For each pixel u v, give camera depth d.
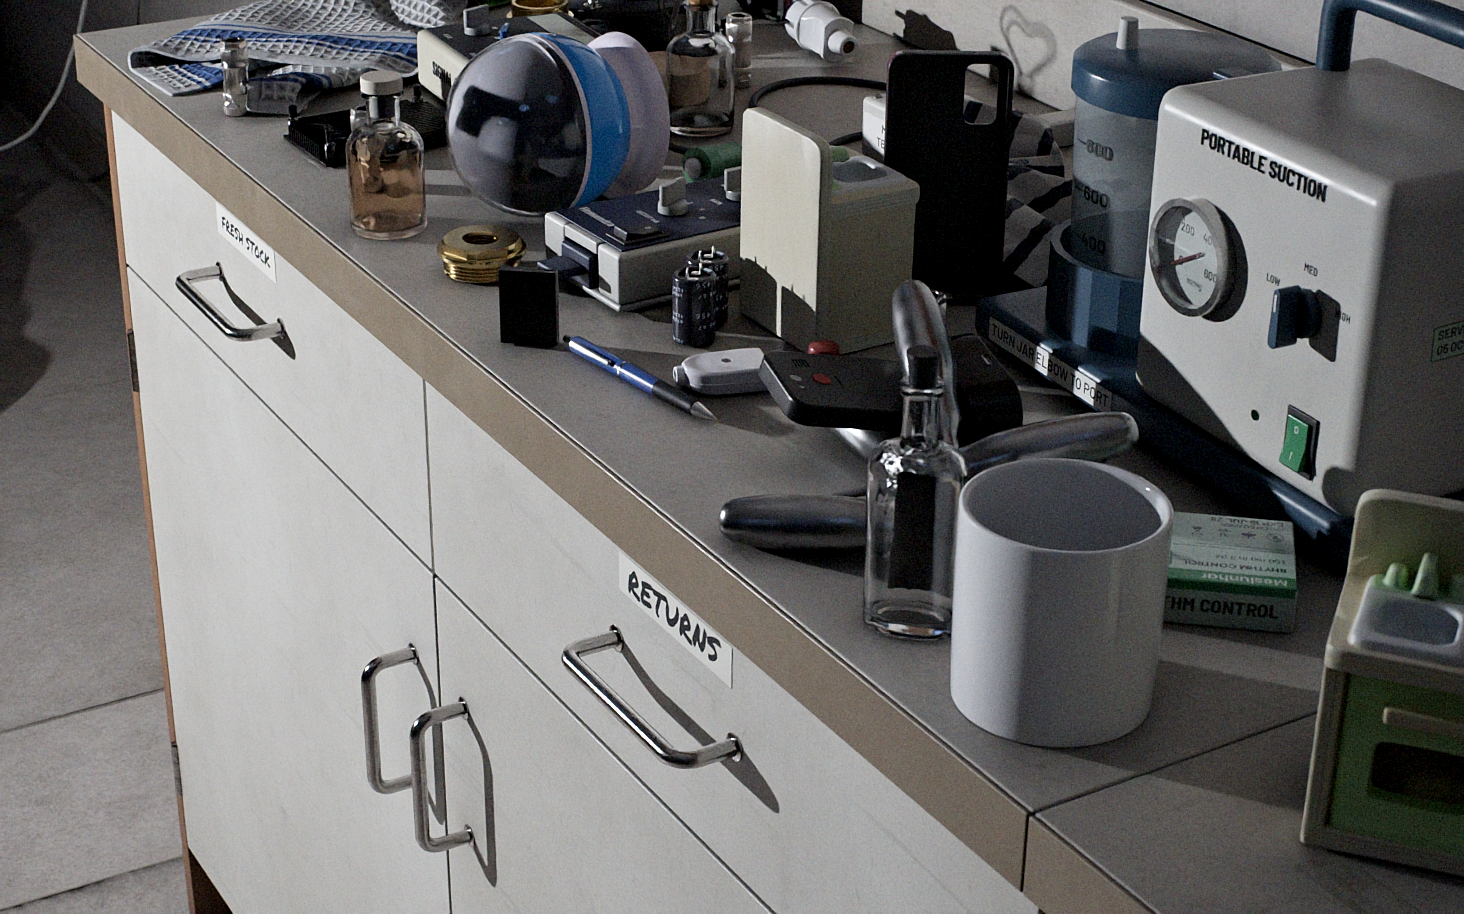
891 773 1.077
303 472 1.767
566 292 1.486
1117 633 1.010
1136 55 1.309
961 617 1.038
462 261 1.485
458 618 1.557
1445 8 1.164
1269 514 1.201
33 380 3.552
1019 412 1.260
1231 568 1.128
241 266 1.789
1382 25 1.546
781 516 1.172
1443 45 1.505
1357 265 1.106
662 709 1.318
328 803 1.894
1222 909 0.930
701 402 1.344
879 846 1.142
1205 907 0.931
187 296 1.790
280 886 2.070
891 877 1.139
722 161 1.656
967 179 1.450
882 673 1.086
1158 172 1.227
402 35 1.903
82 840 2.511
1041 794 1.000
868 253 1.385
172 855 2.490
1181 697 1.070
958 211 1.459
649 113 1.576
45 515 3.166
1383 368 1.118
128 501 3.206
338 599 1.760
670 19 1.990
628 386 1.362
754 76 1.895
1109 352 1.335
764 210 1.405
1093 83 1.292
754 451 1.289
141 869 2.465
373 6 1.978
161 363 2.035
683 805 1.322
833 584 1.159
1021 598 1.004
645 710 1.338
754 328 1.439
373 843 1.816
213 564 2.029
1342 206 1.107
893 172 1.396
